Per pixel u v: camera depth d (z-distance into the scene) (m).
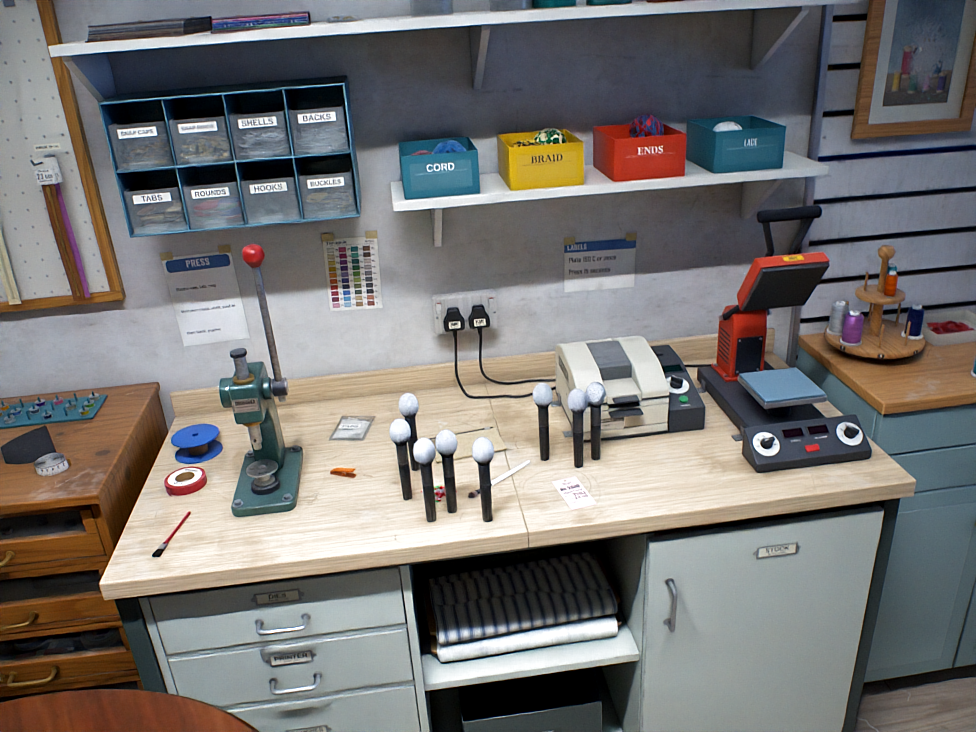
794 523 1.506
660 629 1.572
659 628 1.571
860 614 1.629
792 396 1.592
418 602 1.808
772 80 1.763
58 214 1.617
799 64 1.756
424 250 1.820
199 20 1.474
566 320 1.937
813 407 1.683
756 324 1.768
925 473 1.775
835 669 1.687
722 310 1.981
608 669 1.957
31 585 1.647
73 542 1.490
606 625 1.661
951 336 1.902
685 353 1.994
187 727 1.188
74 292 1.686
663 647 1.594
